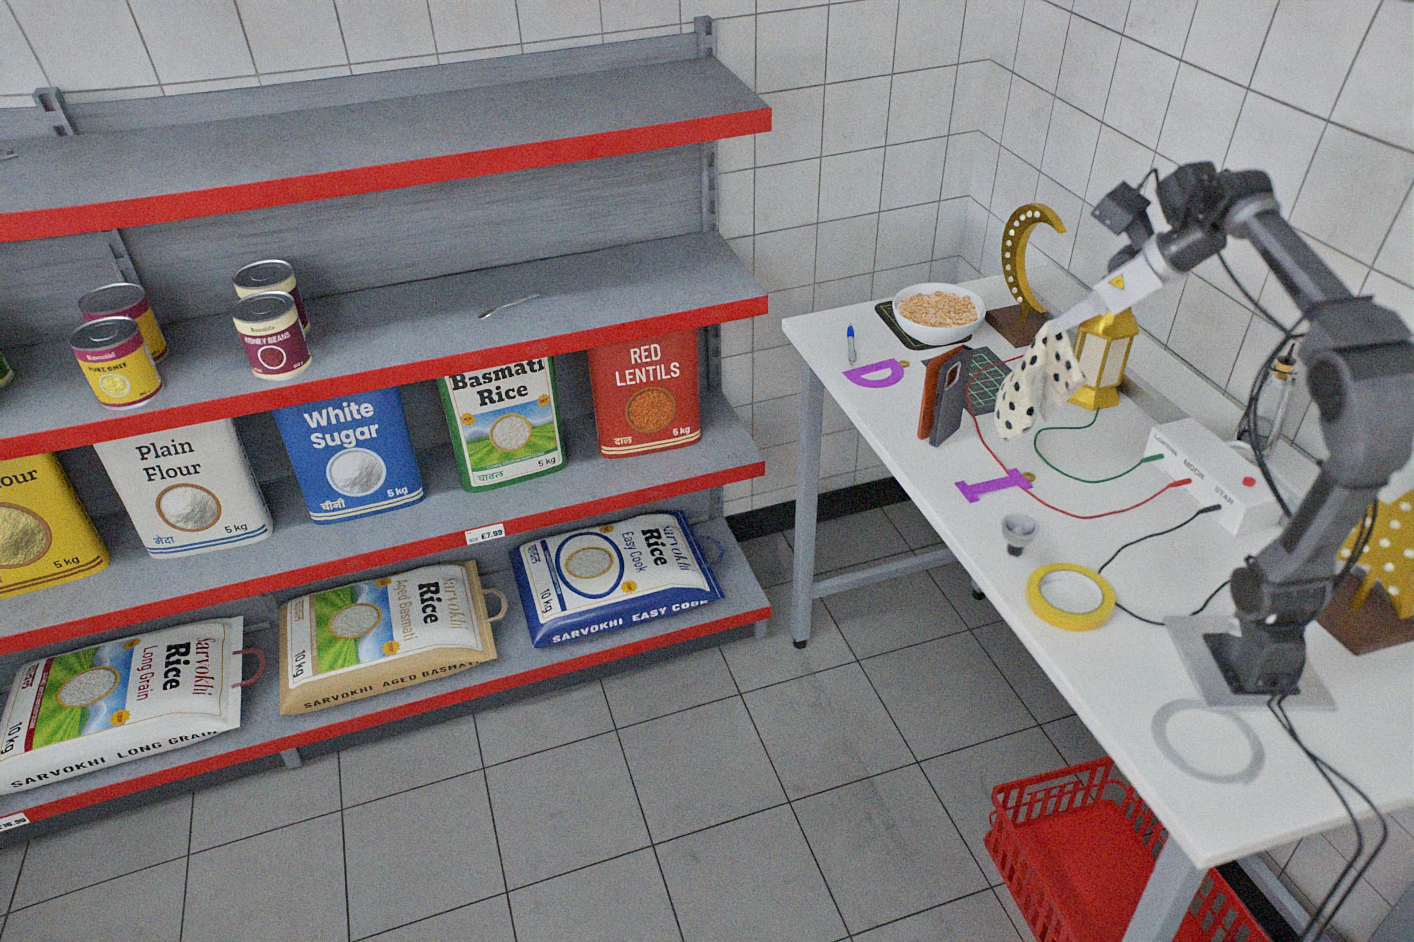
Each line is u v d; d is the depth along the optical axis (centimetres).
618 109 172.4
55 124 166.6
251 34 171.1
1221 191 116.2
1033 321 188.2
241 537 200.2
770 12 196.0
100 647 224.0
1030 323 187.7
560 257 207.2
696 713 235.0
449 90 183.4
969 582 265.0
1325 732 120.4
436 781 223.1
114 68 168.3
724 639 248.1
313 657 218.8
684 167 206.3
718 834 211.4
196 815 218.7
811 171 219.0
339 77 176.7
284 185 153.5
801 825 212.5
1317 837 177.4
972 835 209.9
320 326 188.3
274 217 187.0
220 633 230.8
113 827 217.4
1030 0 199.9
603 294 195.0
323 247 193.1
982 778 220.1
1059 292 200.3
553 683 237.9
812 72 205.8
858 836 210.2
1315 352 104.1
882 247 236.6
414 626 224.6
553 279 200.1
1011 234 184.1
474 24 180.7
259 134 167.4
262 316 169.0
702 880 203.8
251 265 182.7
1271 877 182.1
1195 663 127.4
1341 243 146.7
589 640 234.5
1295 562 113.3
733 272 200.4
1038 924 190.5
